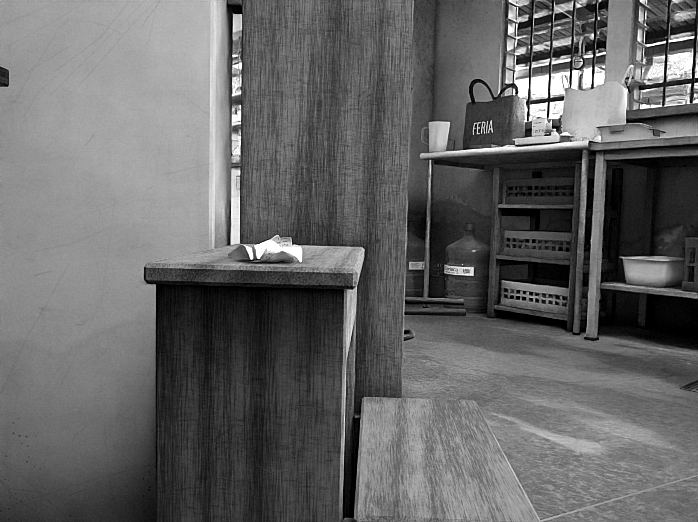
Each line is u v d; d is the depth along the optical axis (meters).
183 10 0.900
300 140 0.974
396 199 0.975
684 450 1.447
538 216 3.470
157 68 0.908
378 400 0.975
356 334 0.993
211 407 0.618
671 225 3.009
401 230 0.978
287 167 0.978
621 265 3.201
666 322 3.041
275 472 0.620
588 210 2.921
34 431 0.958
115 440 0.953
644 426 1.609
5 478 0.965
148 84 0.911
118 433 0.952
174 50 0.905
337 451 0.616
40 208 0.931
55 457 0.959
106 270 0.934
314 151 0.974
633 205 3.145
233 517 0.626
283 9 0.960
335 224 0.981
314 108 0.969
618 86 2.910
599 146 2.658
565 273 3.440
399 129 0.966
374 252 0.982
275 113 0.972
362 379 0.998
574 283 2.905
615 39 3.188
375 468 0.714
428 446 0.786
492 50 3.759
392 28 0.955
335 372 0.610
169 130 0.914
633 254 3.152
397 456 0.751
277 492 0.622
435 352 2.417
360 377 0.998
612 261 3.134
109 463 0.956
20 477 0.964
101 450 0.955
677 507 1.158
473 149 3.217
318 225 0.983
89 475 0.959
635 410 1.741
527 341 2.676
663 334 2.920
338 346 0.608
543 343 2.643
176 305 0.612
